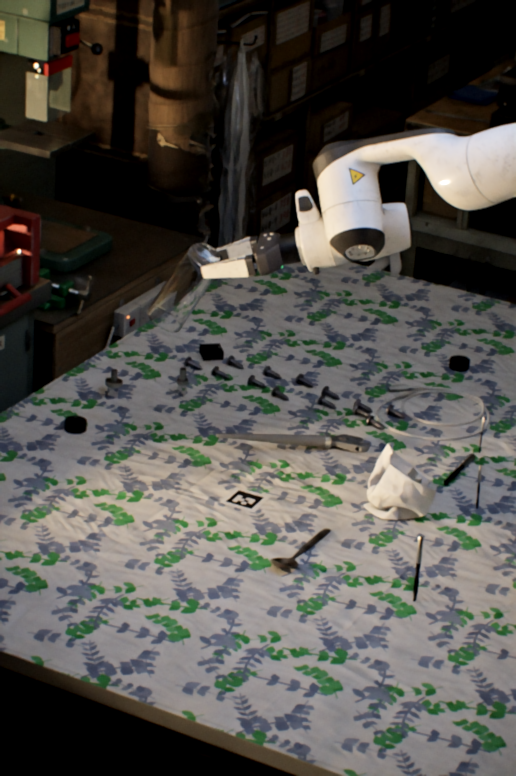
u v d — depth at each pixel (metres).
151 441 3.773
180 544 3.444
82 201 5.148
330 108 5.747
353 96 6.241
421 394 4.024
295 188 5.618
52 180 5.156
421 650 3.198
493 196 3.199
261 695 3.060
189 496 3.595
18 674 3.138
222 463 3.713
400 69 6.137
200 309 4.327
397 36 5.947
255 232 5.463
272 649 3.174
